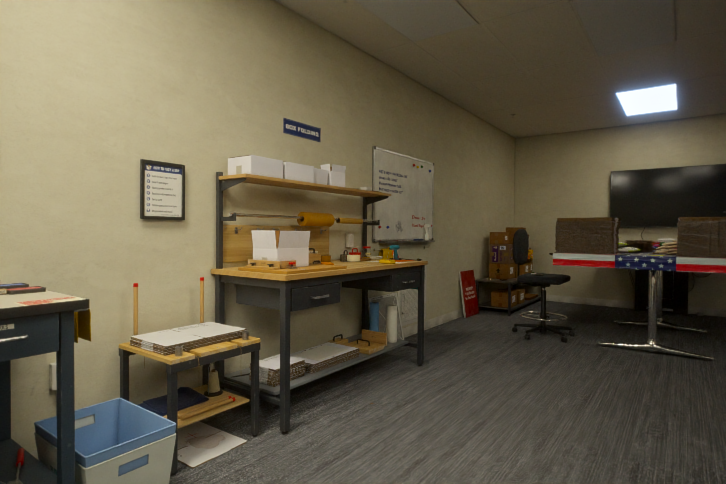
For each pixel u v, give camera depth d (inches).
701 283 237.62
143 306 93.33
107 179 87.08
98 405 76.86
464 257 229.85
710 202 232.60
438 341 174.99
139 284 92.57
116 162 88.40
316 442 90.21
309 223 122.76
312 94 134.36
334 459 83.52
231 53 110.24
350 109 149.68
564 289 277.65
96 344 85.96
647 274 244.66
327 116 140.15
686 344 173.23
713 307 234.77
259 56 117.47
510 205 289.19
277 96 122.88
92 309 85.27
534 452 86.78
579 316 230.38
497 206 269.10
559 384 126.08
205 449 86.39
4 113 73.74
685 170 238.66
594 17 128.97
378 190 163.09
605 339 180.44
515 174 294.61
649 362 148.46
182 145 99.93
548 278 175.89
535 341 176.19
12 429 75.37
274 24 121.53
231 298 111.52
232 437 91.51
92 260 85.12
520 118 244.21
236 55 111.47
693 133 238.93
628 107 220.12
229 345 86.87
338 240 145.69
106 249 87.15
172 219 97.14
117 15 88.07
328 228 140.52
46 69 78.47
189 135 101.30
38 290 63.63
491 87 192.71
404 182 178.12
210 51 105.38
